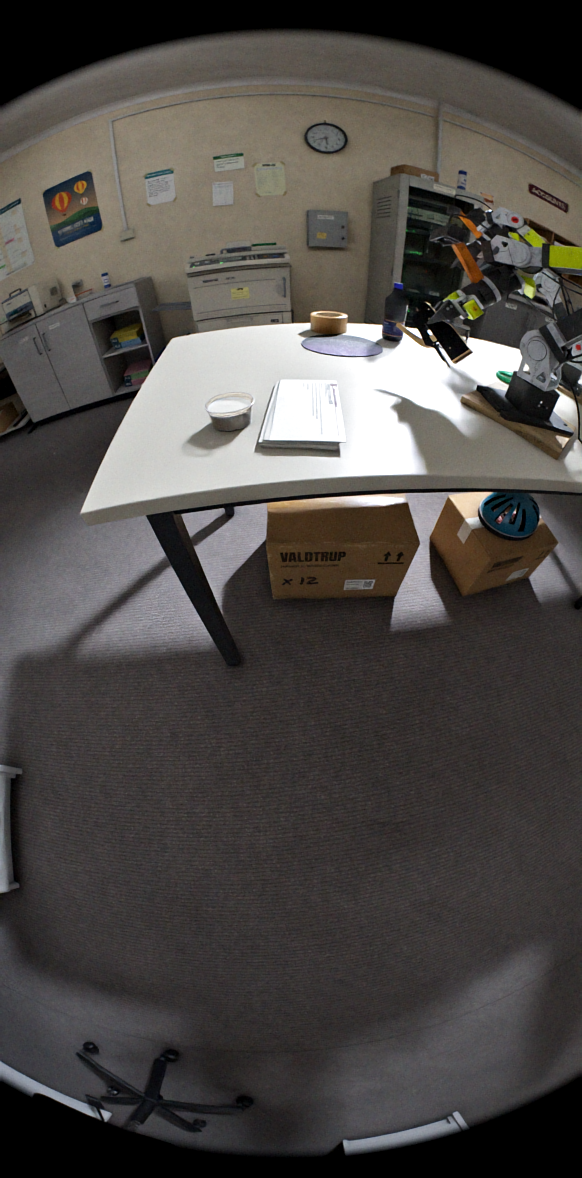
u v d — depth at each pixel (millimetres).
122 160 680
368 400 476
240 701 955
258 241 1527
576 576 1157
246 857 713
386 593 1112
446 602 1113
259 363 580
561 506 1401
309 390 472
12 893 547
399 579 1036
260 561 1228
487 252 287
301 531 905
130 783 816
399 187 887
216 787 820
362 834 738
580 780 724
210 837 742
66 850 678
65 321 1425
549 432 432
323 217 1326
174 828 751
